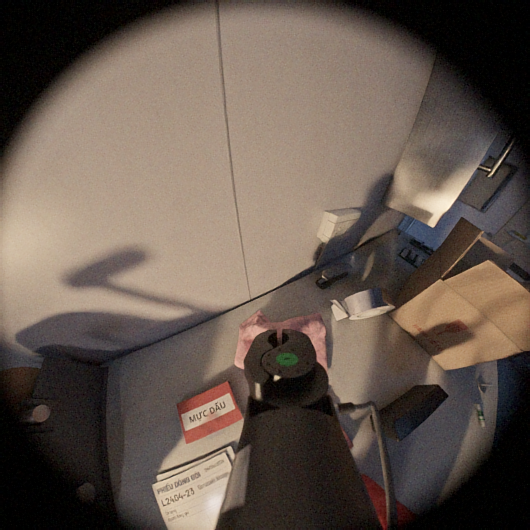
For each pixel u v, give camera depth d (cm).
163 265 15.5
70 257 7.8
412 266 43.7
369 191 27.6
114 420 12.1
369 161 19.9
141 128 5.8
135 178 8.1
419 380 16.6
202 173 11.0
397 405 13.6
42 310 7.4
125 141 5.8
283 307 31.8
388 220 54.5
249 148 11.2
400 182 26.8
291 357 8.9
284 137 11.6
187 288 20.5
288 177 15.8
